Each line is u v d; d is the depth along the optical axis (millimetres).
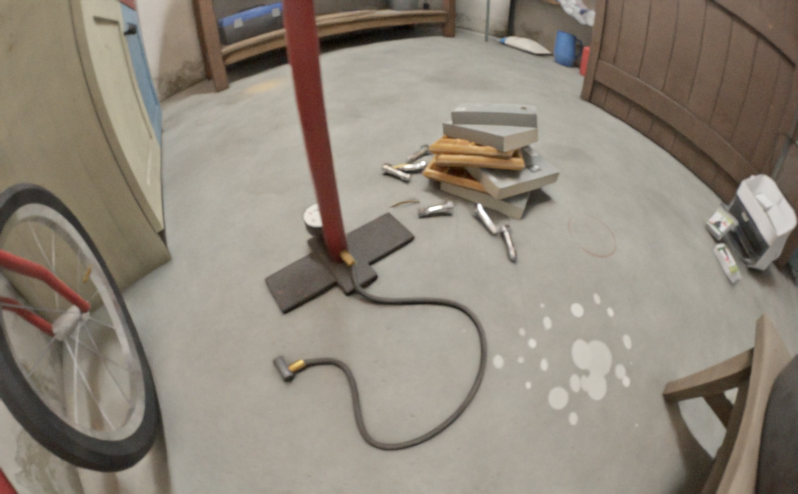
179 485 266
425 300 474
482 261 530
